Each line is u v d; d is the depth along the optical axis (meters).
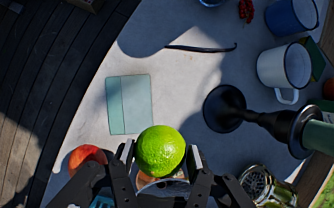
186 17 0.270
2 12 0.903
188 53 0.279
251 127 0.317
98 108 0.269
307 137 0.118
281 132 0.146
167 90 0.282
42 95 1.056
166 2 0.261
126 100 0.271
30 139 1.078
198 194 0.096
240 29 0.287
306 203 0.316
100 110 0.269
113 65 0.263
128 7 1.069
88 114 0.267
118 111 0.272
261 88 0.310
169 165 0.143
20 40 0.973
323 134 0.103
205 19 0.275
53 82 1.059
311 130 0.115
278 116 0.155
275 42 0.302
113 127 0.275
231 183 0.112
